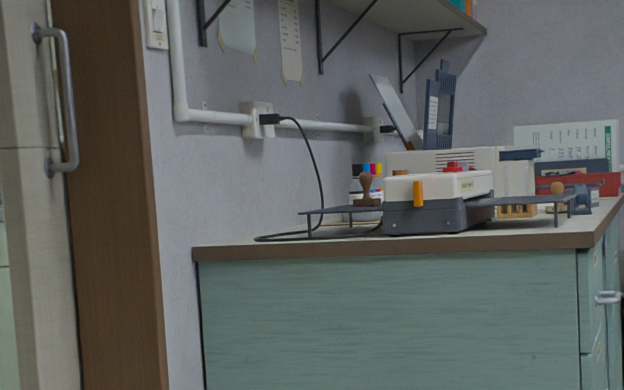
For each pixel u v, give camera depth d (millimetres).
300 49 2693
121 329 1896
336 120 2984
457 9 3328
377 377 1993
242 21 2321
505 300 1926
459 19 3443
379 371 1991
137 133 1848
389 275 1966
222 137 2199
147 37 1883
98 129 1863
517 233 1911
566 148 3598
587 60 3835
